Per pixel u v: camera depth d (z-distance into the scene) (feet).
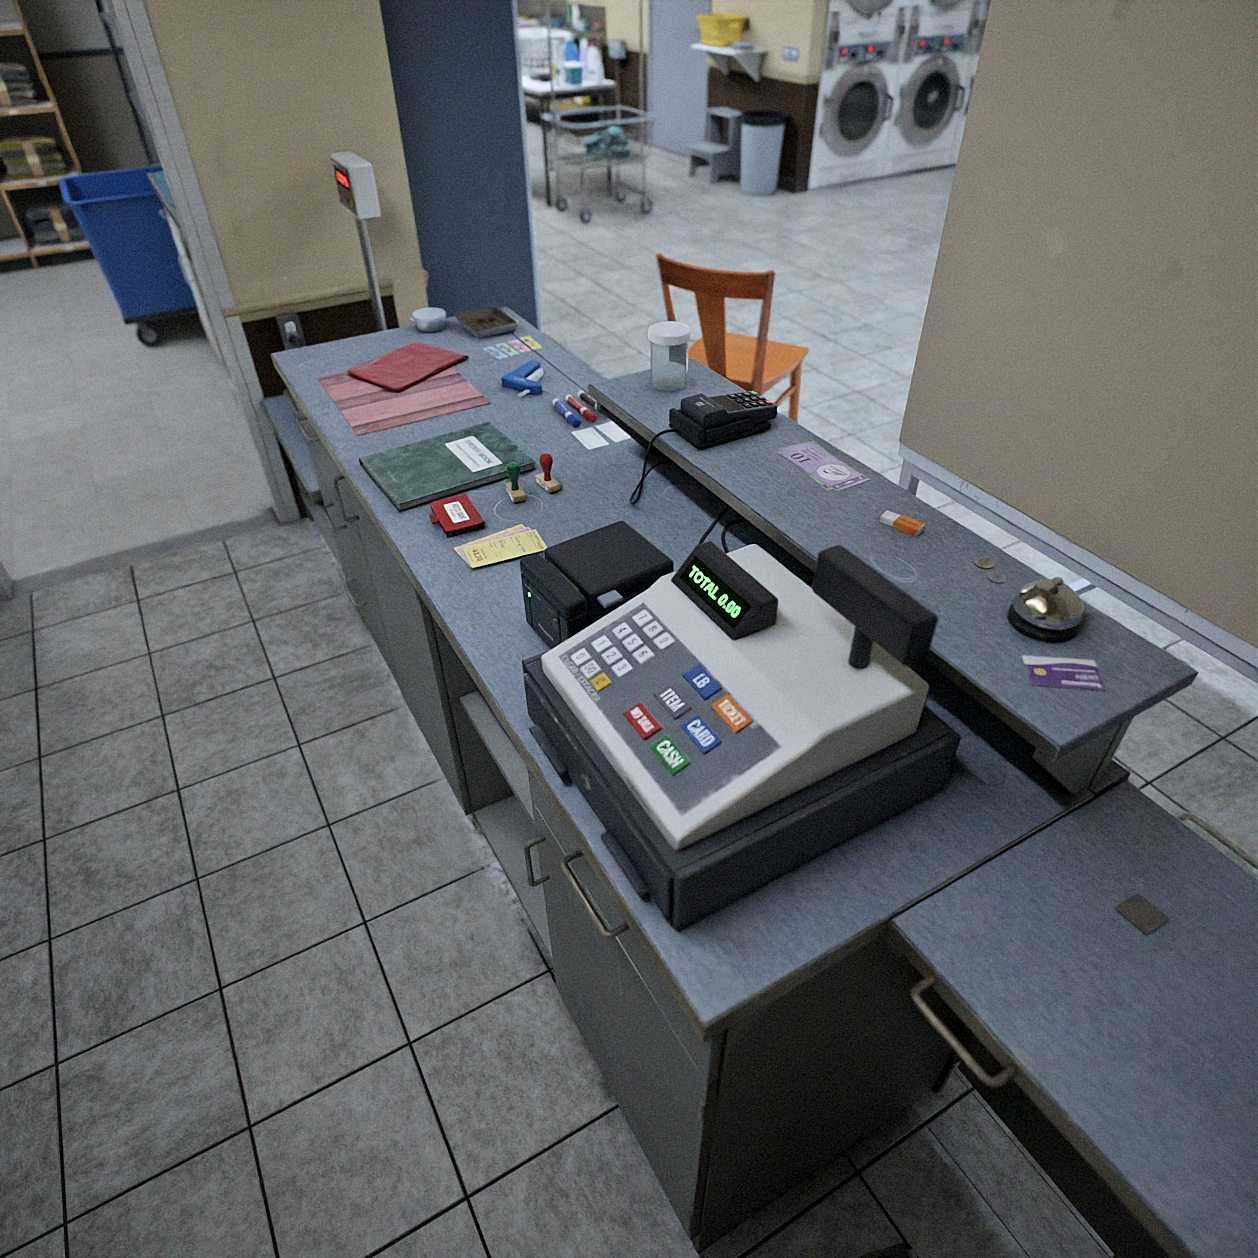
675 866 2.958
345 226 9.350
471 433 6.069
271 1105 5.556
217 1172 5.263
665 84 26.566
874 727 3.204
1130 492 4.637
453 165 9.893
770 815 3.119
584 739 3.419
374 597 7.378
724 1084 3.450
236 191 8.673
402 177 9.359
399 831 7.207
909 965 3.797
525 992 6.114
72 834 7.232
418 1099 5.571
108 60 18.728
